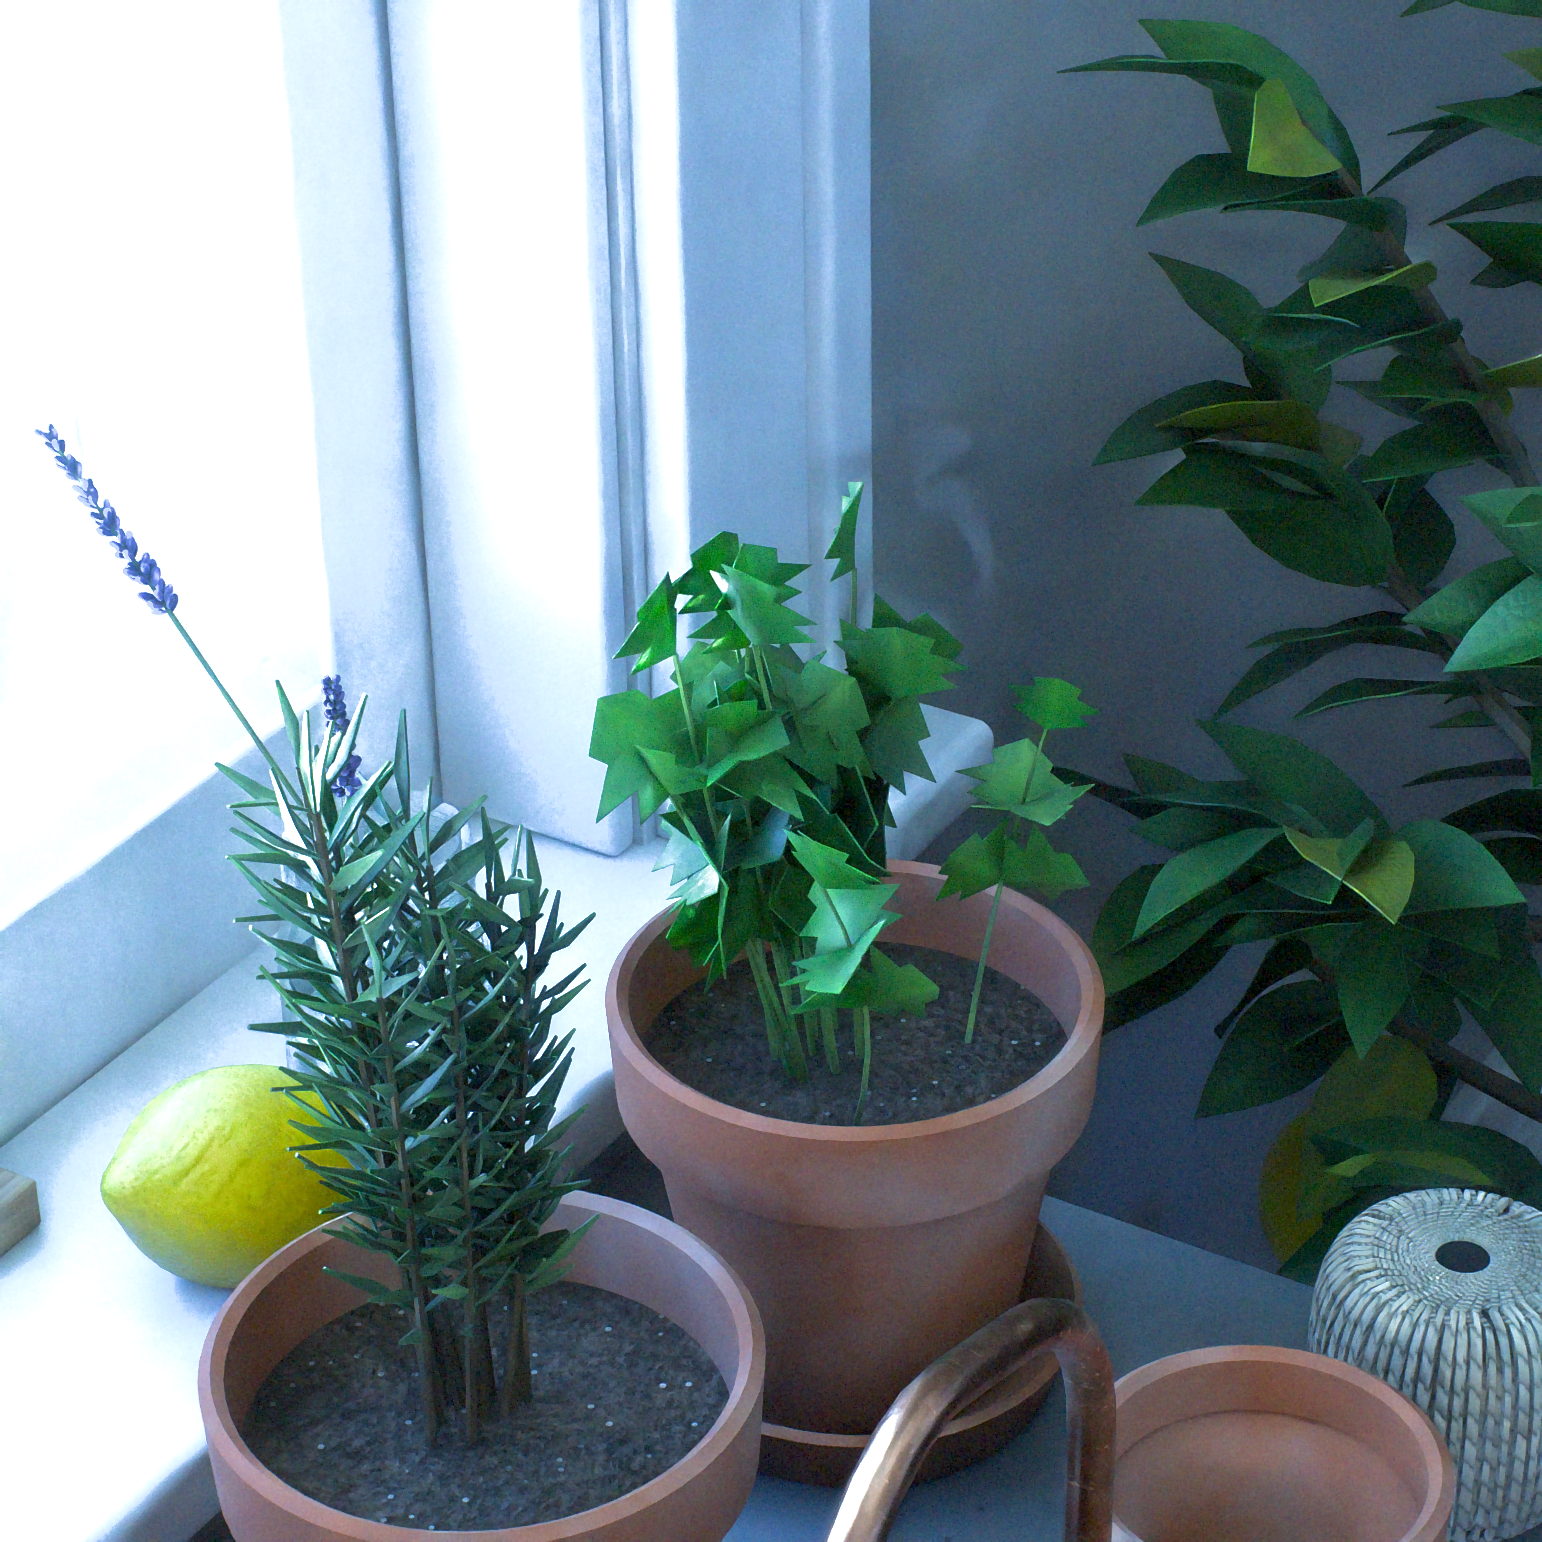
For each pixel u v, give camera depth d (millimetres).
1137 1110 1639
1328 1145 1314
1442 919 1204
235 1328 921
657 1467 911
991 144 1296
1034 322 1359
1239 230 1492
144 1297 1031
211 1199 1000
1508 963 1199
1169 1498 973
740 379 1158
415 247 1137
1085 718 1486
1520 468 1214
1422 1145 1271
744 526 1183
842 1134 980
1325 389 1342
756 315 1156
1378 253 1197
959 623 1369
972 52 1267
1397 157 1613
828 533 1217
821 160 1154
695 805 1001
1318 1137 1315
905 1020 1063
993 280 1323
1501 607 1146
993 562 1380
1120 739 1520
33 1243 1052
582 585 1163
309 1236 947
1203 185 1145
